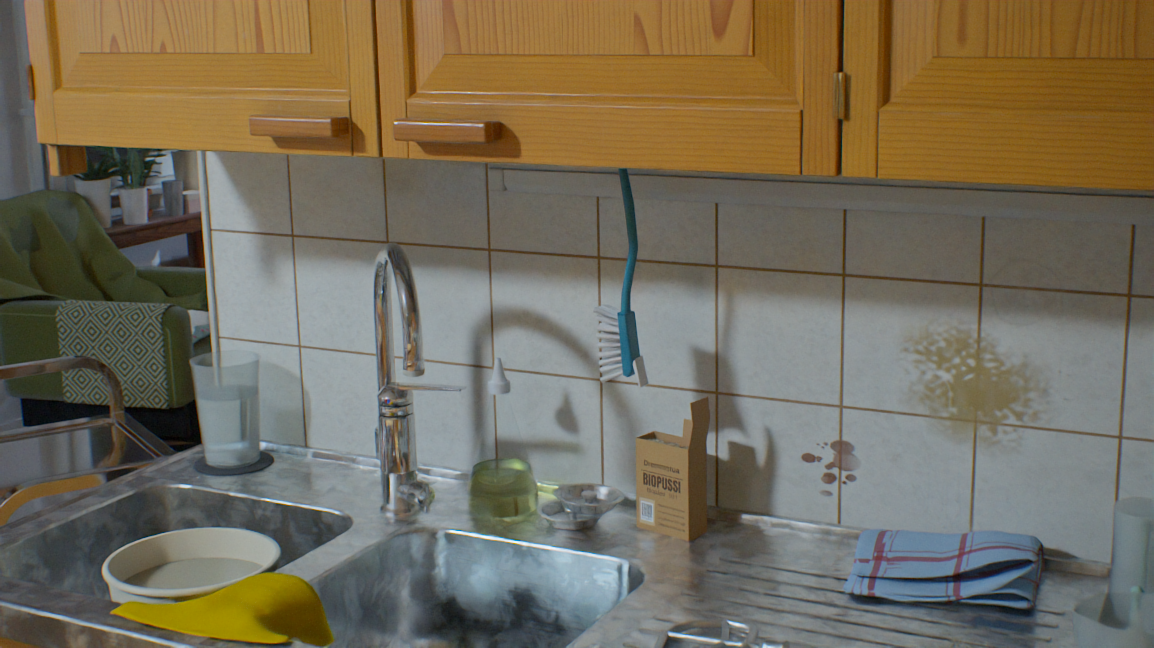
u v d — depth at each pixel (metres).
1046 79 1.333
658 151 1.509
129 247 5.866
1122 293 1.625
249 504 2.019
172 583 1.874
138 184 5.530
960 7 1.349
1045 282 1.659
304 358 2.151
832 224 1.756
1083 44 1.308
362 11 1.634
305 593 1.705
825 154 1.433
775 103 1.449
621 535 1.843
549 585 1.823
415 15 1.615
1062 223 1.638
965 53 1.355
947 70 1.369
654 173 1.765
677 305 1.868
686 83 1.489
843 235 1.753
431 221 2.006
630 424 1.932
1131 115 1.303
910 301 1.733
